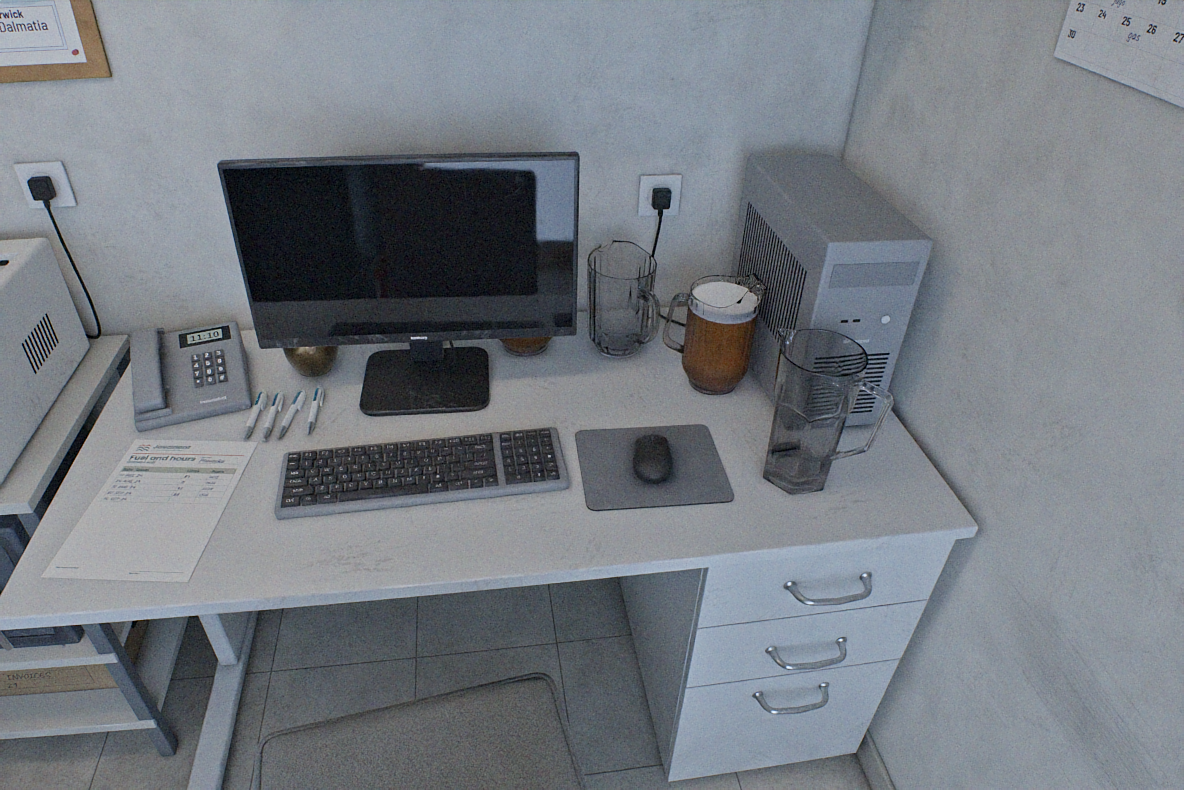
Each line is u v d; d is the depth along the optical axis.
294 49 1.258
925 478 1.231
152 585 1.009
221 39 1.231
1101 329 0.904
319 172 1.128
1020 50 1.000
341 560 1.058
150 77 1.246
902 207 1.323
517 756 1.111
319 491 1.138
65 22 1.167
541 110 1.384
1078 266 0.933
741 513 1.156
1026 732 1.077
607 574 1.074
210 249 1.439
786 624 1.250
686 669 1.305
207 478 1.179
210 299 1.499
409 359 1.435
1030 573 1.057
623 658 1.784
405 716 1.151
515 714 1.168
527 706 1.181
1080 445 0.950
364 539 1.091
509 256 1.241
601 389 1.404
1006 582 1.110
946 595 1.265
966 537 1.156
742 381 1.437
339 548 1.076
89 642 1.350
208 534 1.086
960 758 1.243
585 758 1.583
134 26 1.197
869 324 1.194
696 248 1.600
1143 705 0.865
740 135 1.468
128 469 1.189
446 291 1.262
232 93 1.283
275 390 1.372
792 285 1.235
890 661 1.373
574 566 1.064
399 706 1.181
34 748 1.539
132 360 1.287
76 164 1.307
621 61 1.353
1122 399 0.879
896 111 1.316
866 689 1.420
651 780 1.548
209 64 1.250
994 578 1.137
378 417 1.318
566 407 1.357
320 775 1.068
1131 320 0.858
